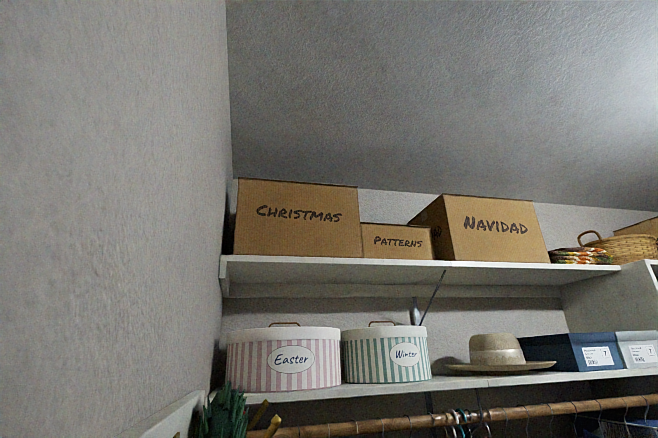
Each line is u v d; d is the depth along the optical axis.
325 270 1.118
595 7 0.770
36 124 0.120
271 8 0.740
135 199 0.229
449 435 1.221
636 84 1.002
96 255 0.174
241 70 0.893
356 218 1.126
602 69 0.942
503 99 1.038
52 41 0.127
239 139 1.167
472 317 1.425
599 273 1.351
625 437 0.979
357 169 1.386
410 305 1.380
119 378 0.218
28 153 0.117
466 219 1.234
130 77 0.207
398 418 0.917
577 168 1.455
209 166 0.615
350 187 1.176
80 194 0.154
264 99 0.995
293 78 0.926
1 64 0.102
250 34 0.797
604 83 0.993
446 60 0.891
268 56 0.856
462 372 1.323
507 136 1.217
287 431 0.839
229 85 0.939
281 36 0.805
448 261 1.144
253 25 0.776
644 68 0.946
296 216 1.077
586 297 1.443
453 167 1.403
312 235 1.064
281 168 1.354
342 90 0.975
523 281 1.439
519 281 1.435
